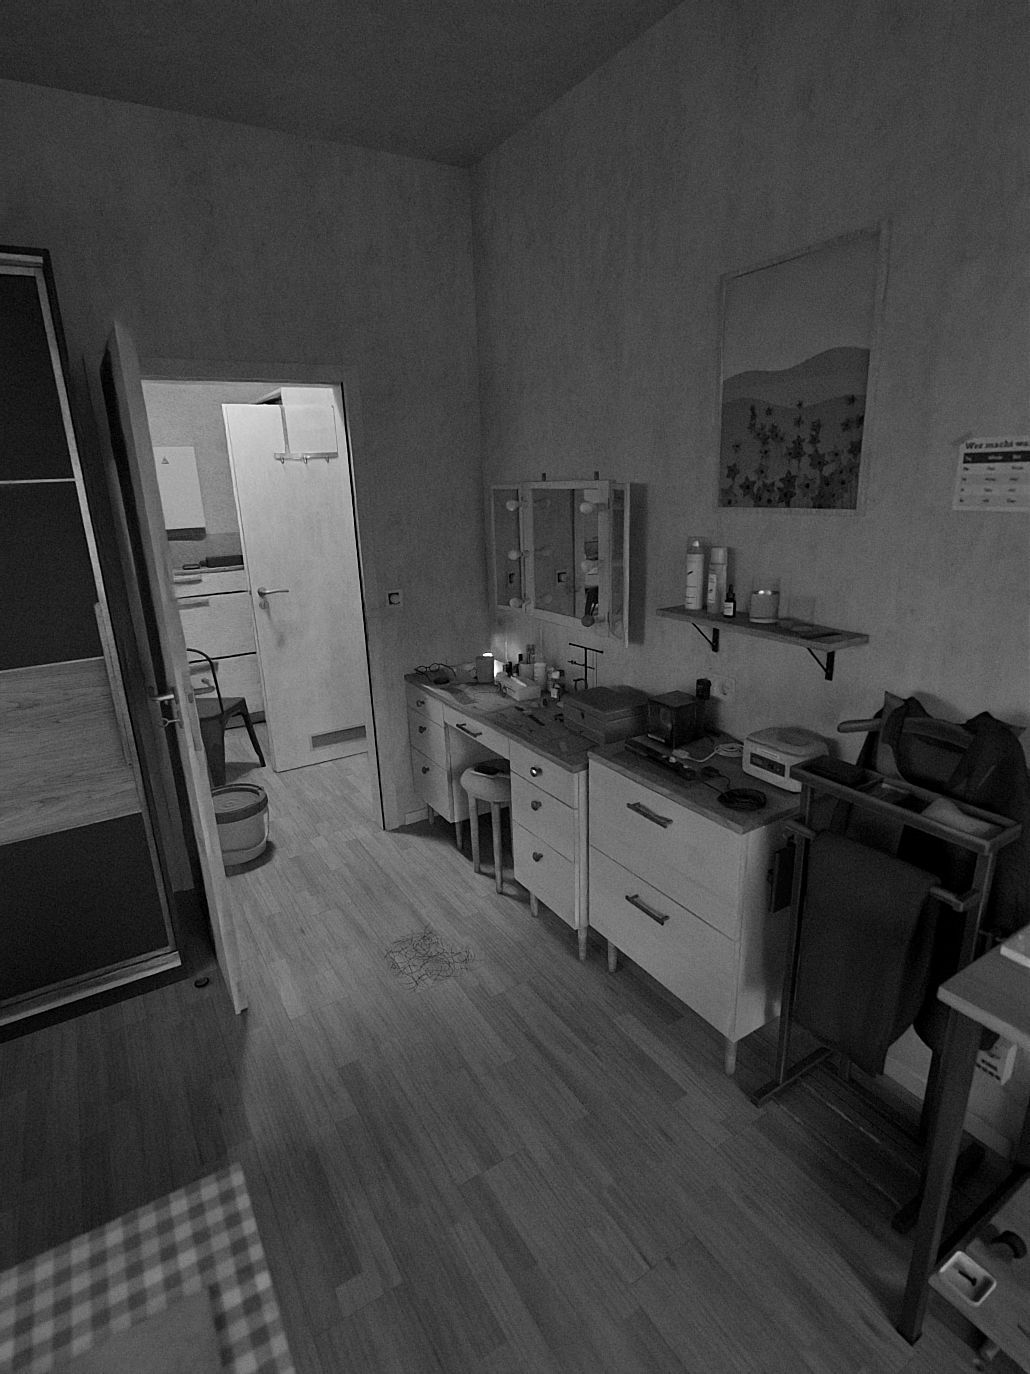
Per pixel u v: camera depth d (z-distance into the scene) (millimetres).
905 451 1610
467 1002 2267
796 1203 1606
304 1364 1341
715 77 1849
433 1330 1390
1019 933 1231
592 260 2373
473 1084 1959
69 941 2213
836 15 1560
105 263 2346
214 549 4753
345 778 4000
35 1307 767
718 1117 1830
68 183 2248
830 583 1833
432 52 2079
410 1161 1742
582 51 2101
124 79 2148
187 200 2423
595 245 2347
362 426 2894
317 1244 1557
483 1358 1342
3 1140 1831
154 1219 858
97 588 2034
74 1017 2253
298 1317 1419
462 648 3393
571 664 2905
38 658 2000
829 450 1759
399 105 2373
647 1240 1541
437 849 3205
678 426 2181
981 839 1281
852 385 1679
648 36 2008
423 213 2841
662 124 2023
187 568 4500
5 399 1830
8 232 2200
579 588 2721
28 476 1893
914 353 1554
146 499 1788
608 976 2360
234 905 2833
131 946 2317
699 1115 1838
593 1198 1637
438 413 3065
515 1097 1913
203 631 4586
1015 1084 1648
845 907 1477
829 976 1539
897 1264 1473
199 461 4585
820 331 1723
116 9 1827
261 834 3204
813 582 1875
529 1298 1440
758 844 1716
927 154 1459
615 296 2311
